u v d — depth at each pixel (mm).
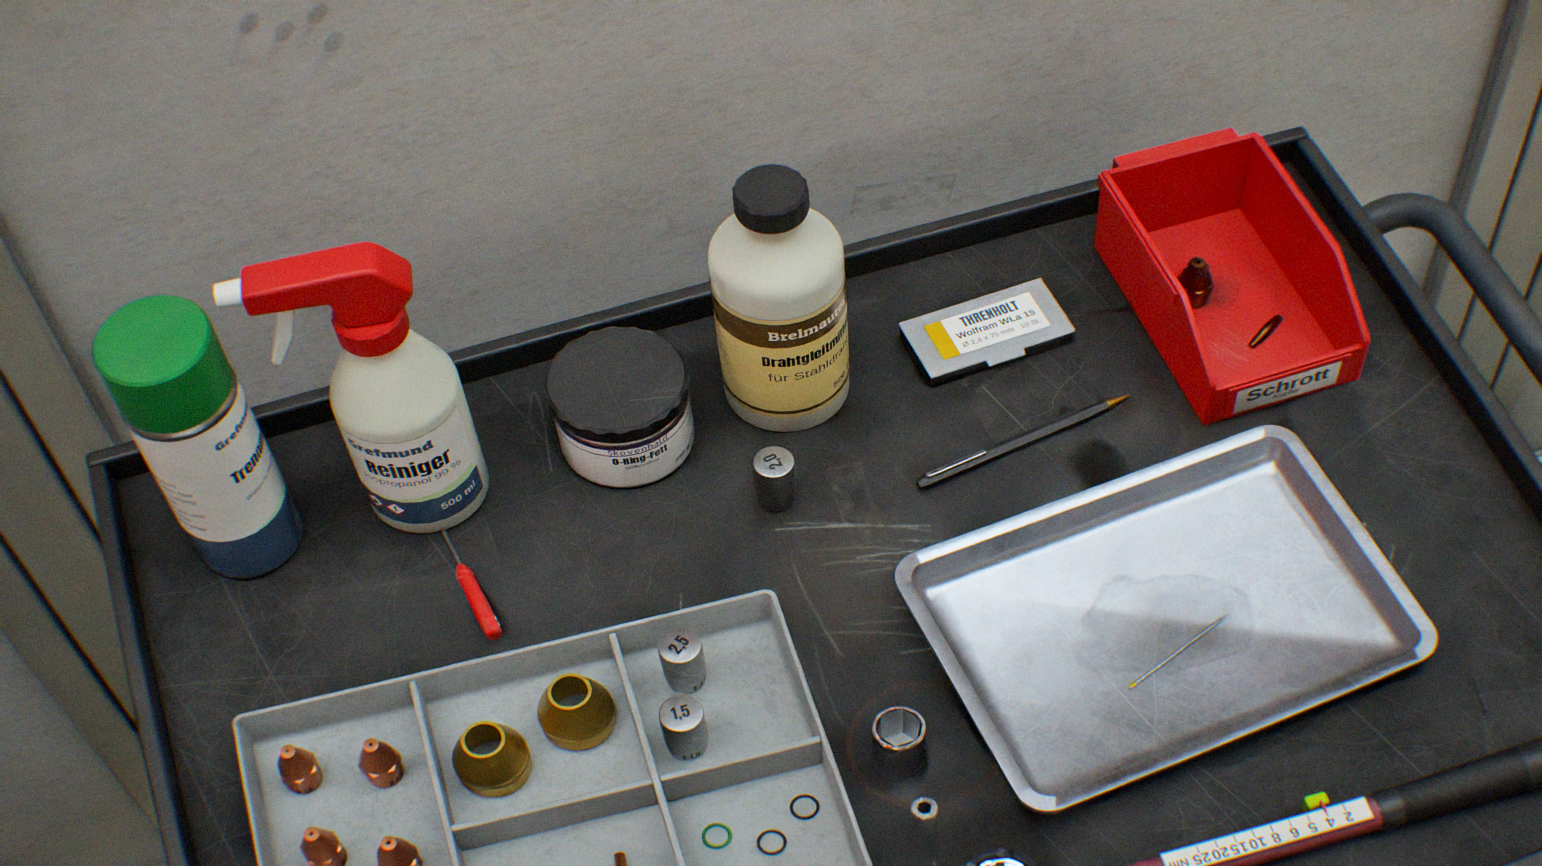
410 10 1167
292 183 1249
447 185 1295
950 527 1187
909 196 1448
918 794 1085
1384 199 1362
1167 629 1133
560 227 1361
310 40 1161
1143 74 1417
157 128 1176
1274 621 1132
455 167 1284
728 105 1316
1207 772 1082
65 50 1105
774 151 1366
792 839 1069
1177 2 1366
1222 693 1107
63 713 1645
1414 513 1175
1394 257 1266
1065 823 1069
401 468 1142
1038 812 1074
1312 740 1090
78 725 1635
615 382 1182
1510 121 1571
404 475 1148
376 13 1160
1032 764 1087
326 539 1204
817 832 1071
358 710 1118
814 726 1087
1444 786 1040
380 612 1171
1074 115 1431
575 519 1204
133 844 1862
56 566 1454
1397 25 1457
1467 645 1119
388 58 1192
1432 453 1200
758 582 1171
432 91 1225
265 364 1377
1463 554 1156
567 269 1397
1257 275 1285
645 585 1174
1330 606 1136
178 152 1197
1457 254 1322
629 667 1138
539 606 1169
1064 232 1320
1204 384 1196
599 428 1163
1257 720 1072
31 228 1205
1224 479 1191
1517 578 1143
